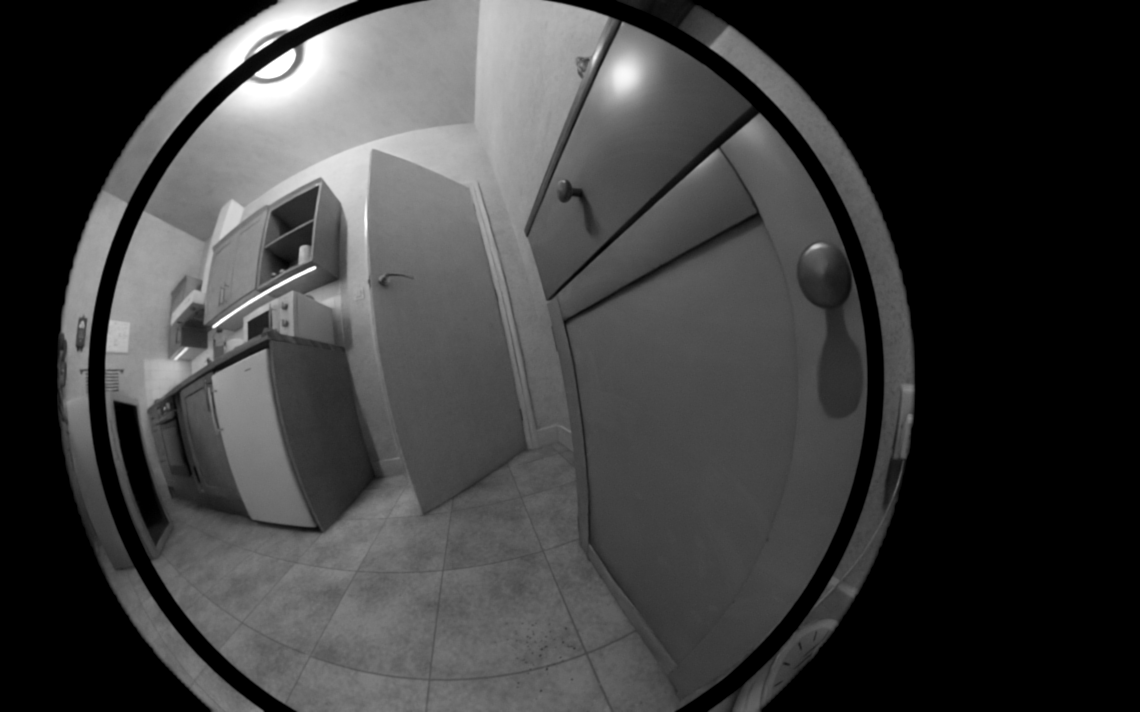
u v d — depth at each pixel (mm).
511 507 722
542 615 279
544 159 597
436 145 1173
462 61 543
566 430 1129
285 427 605
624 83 51
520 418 1255
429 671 169
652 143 73
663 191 93
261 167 764
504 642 230
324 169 1099
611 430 254
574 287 267
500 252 1234
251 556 373
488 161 1209
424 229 910
